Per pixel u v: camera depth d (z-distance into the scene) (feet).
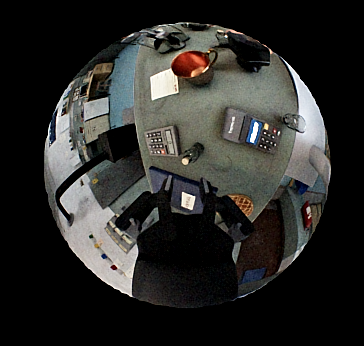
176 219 0.259
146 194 0.332
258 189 0.921
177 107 0.876
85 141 4.648
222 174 1.042
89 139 4.801
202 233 0.195
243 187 1.001
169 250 0.165
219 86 0.619
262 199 0.948
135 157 6.304
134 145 4.563
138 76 0.785
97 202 2.711
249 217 1.176
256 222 2.963
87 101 3.079
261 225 2.742
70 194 2.375
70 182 1.617
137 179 4.147
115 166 5.264
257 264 1.197
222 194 1.175
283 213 2.592
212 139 0.906
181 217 0.268
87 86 2.191
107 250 1.174
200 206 1.337
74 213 1.574
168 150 1.092
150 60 0.605
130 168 5.013
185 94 0.774
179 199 1.452
